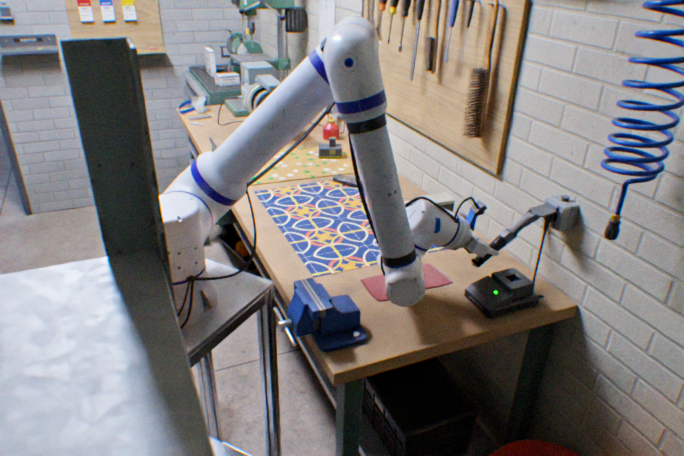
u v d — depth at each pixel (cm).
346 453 149.2
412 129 223.7
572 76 143.5
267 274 296.9
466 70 181.0
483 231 191.2
